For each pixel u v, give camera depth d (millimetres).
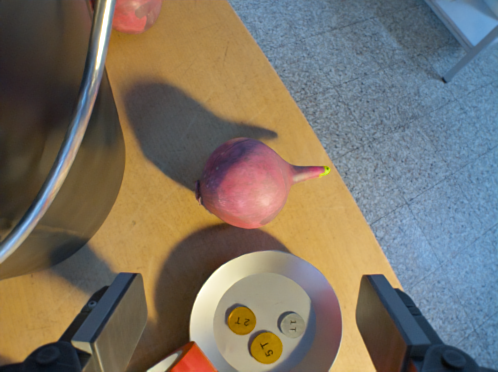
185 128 303
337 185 298
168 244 272
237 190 219
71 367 62
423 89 1413
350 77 1393
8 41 84
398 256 1175
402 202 1239
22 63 94
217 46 334
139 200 281
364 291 102
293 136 309
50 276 256
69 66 128
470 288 1156
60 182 118
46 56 106
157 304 257
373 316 93
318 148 307
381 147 1302
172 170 291
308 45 1428
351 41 1459
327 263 277
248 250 275
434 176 1284
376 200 1233
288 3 1501
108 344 78
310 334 255
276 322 256
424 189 1263
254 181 219
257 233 280
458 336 1099
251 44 338
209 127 305
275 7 1486
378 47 1463
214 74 323
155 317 254
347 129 1313
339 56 1424
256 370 244
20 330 241
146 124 302
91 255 264
